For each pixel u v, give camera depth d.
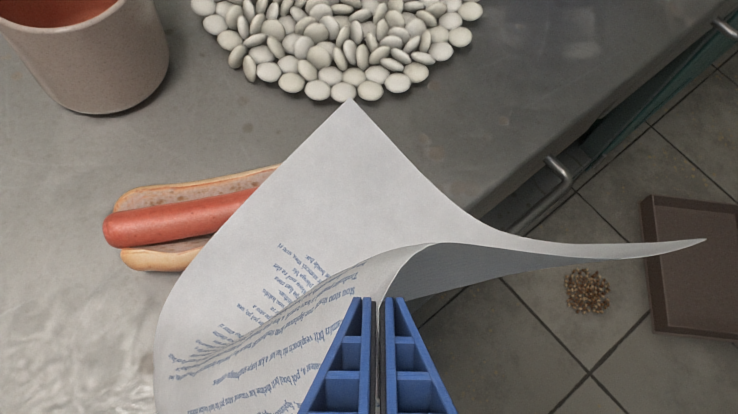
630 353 1.220
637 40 0.409
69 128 0.343
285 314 0.183
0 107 0.345
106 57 0.300
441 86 0.378
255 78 0.358
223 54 0.374
